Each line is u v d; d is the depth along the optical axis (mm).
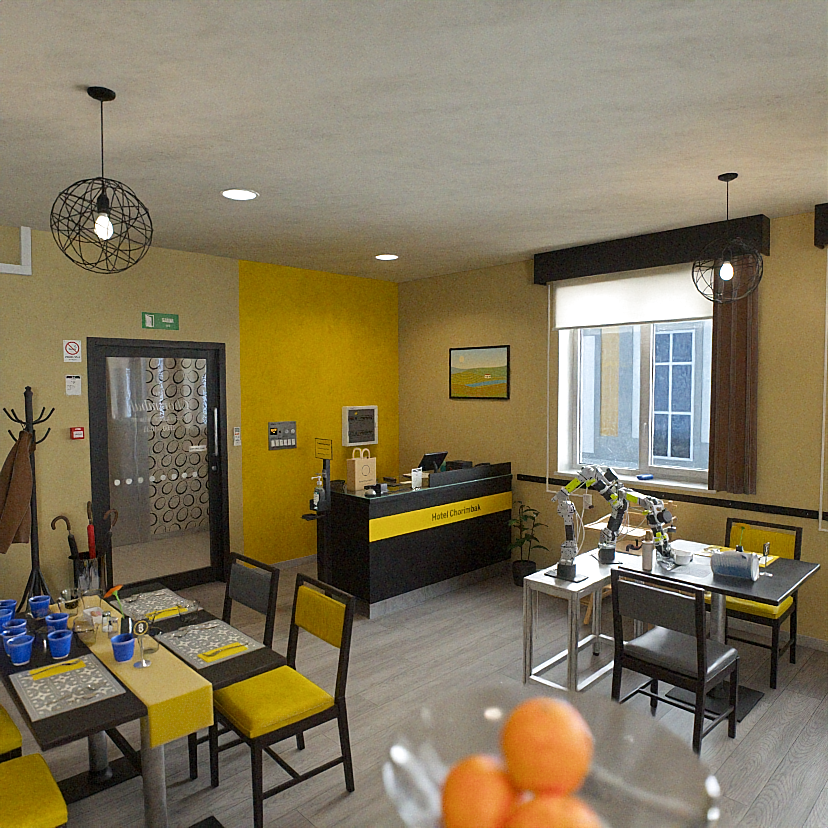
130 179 3250
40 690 1961
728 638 3787
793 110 2426
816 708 3224
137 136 2682
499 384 5745
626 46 1974
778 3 1728
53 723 1777
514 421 5653
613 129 2638
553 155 2948
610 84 2234
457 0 1736
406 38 1933
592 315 5008
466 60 2069
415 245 4890
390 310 6642
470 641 4153
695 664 2779
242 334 5432
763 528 4170
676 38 1923
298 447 5887
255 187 3414
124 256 4705
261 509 5630
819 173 3162
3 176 3160
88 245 4522
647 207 3822
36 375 4317
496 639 4183
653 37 1919
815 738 2946
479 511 5328
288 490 5826
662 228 4342
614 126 2607
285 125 2591
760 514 4181
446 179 3301
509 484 5620
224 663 2182
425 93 2310
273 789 2358
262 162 3027
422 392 6498
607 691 3454
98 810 2466
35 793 1881
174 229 4323
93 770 2617
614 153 2918
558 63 2087
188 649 2285
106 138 2697
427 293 6385
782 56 2018
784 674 3616
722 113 2466
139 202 2368
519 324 5568
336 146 2830
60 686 1990
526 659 3353
